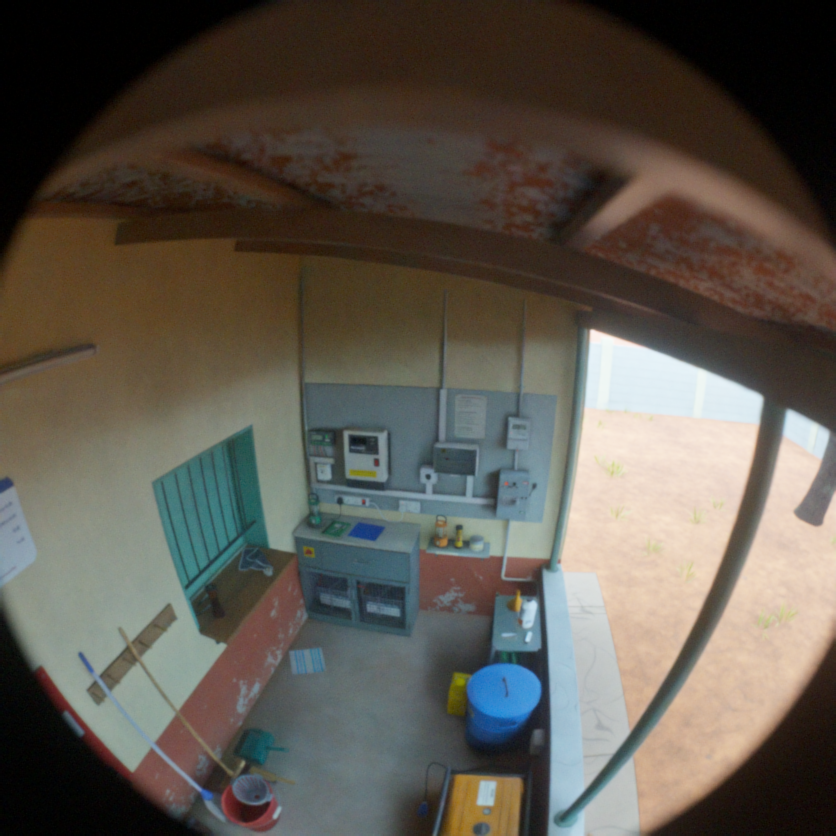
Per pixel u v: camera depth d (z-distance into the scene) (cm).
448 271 179.8
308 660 270.4
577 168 46.5
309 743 197.0
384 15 11.8
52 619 85.5
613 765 84.2
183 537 197.5
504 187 68.0
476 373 271.4
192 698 160.3
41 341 86.1
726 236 49.0
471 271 178.0
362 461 290.5
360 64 13.1
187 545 200.6
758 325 84.1
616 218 52.5
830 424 33.9
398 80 13.2
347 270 265.6
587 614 318.8
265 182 75.7
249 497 249.0
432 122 16.3
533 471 281.8
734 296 89.0
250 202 113.1
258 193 77.6
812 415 38.5
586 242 78.6
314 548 292.0
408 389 280.7
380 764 186.8
